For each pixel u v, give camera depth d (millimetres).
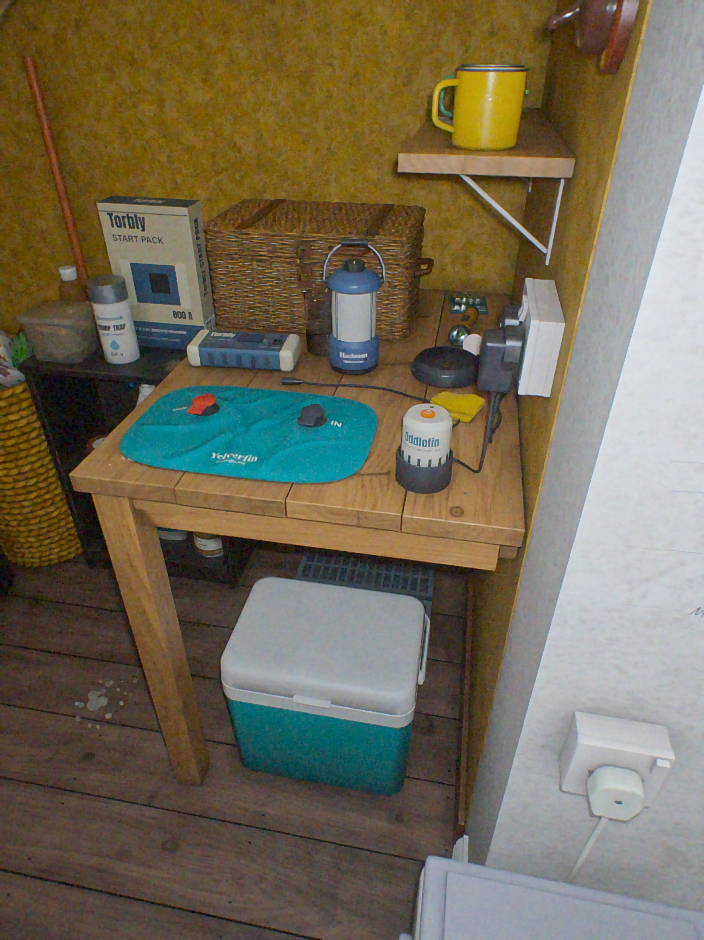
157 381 1383
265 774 1303
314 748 1210
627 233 426
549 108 1039
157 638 1016
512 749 678
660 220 354
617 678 561
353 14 1184
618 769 574
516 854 772
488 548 790
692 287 364
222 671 1134
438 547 805
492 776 824
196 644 1582
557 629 541
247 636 1176
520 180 1290
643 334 384
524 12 1136
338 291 987
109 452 861
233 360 1070
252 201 1331
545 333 630
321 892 1124
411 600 1255
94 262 1572
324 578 1769
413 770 1312
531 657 620
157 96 1328
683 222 346
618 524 467
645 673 551
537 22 1141
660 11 410
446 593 1735
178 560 1730
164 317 1463
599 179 535
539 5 1127
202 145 1366
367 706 1096
